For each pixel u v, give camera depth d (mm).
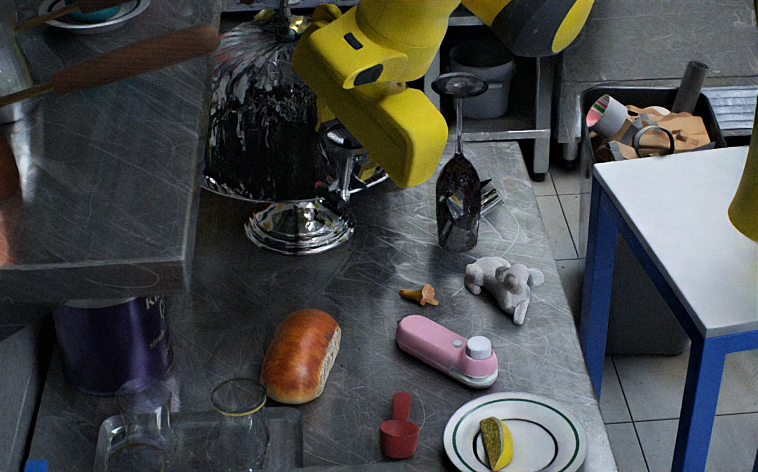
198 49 782
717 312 1466
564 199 3351
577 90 3247
